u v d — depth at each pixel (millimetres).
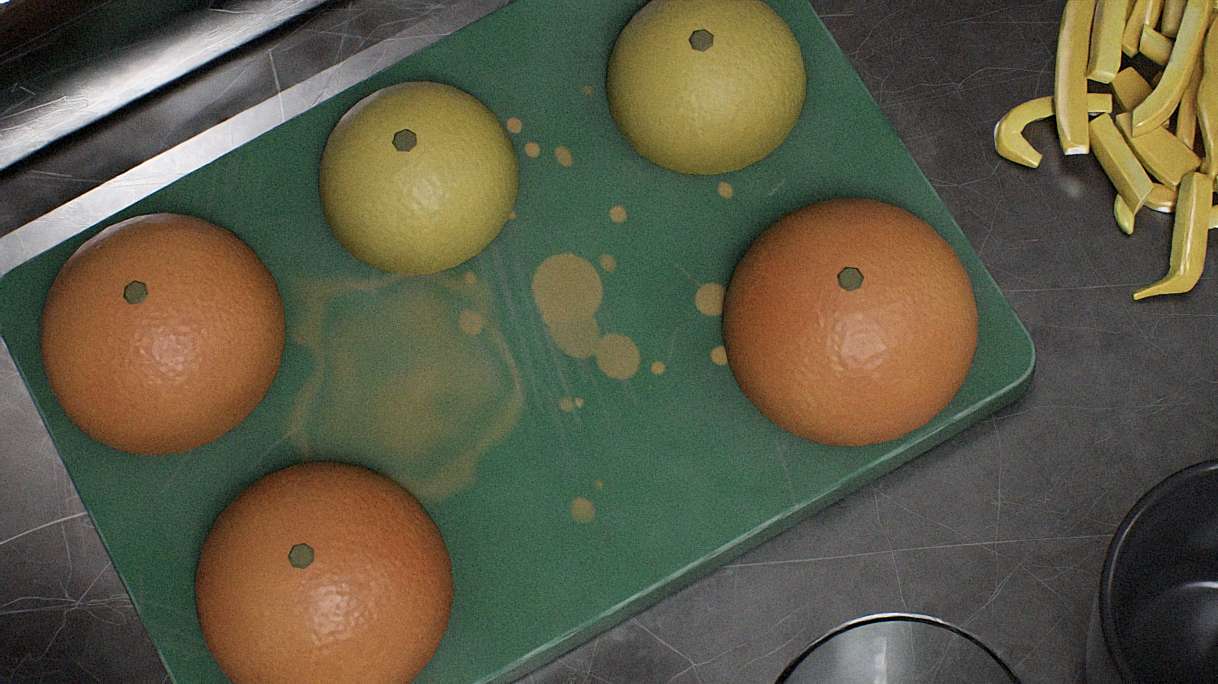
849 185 819
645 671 785
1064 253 822
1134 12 836
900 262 773
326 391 808
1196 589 773
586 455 794
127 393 786
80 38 804
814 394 774
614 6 847
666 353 804
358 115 816
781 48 817
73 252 832
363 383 808
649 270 814
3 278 831
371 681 760
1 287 829
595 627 780
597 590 779
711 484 788
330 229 827
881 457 787
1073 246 822
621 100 821
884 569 790
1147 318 812
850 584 789
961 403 791
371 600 753
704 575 794
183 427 794
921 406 780
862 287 768
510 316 812
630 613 786
